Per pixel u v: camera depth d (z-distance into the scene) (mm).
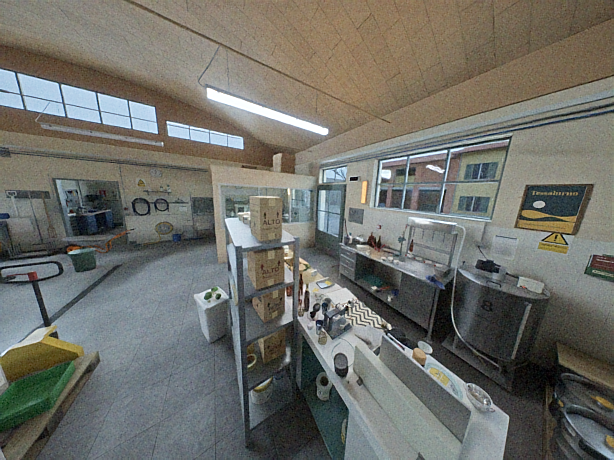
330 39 2376
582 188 1559
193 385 1590
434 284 2054
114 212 7659
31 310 2420
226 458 1167
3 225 3928
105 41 3427
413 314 2325
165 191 5530
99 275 3424
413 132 2826
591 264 1533
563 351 1583
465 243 2325
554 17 1507
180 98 5268
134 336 2078
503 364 1705
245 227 1489
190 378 1648
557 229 1687
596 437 1051
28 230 4186
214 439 1253
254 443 1243
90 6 2749
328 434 1191
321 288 1839
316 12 2128
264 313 1224
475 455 689
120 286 3086
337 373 926
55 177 4310
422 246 2614
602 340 1526
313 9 2107
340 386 895
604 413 1177
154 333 2133
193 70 3859
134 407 1414
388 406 792
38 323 2204
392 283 3349
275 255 1127
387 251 3204
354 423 843
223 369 1743
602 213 1490
